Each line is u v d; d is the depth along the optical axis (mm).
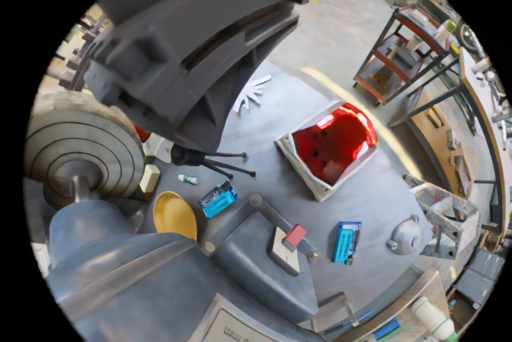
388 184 175
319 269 191
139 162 99
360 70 743
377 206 178
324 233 191
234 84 62
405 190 169
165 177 238
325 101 191
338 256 175
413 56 461
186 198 228
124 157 81
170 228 232
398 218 170
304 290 93
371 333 160
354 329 208
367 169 182
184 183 229
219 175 217
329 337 234
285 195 201
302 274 117
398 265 165
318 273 191
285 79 201
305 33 1055
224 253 83
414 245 137
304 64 1065
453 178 584
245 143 211
